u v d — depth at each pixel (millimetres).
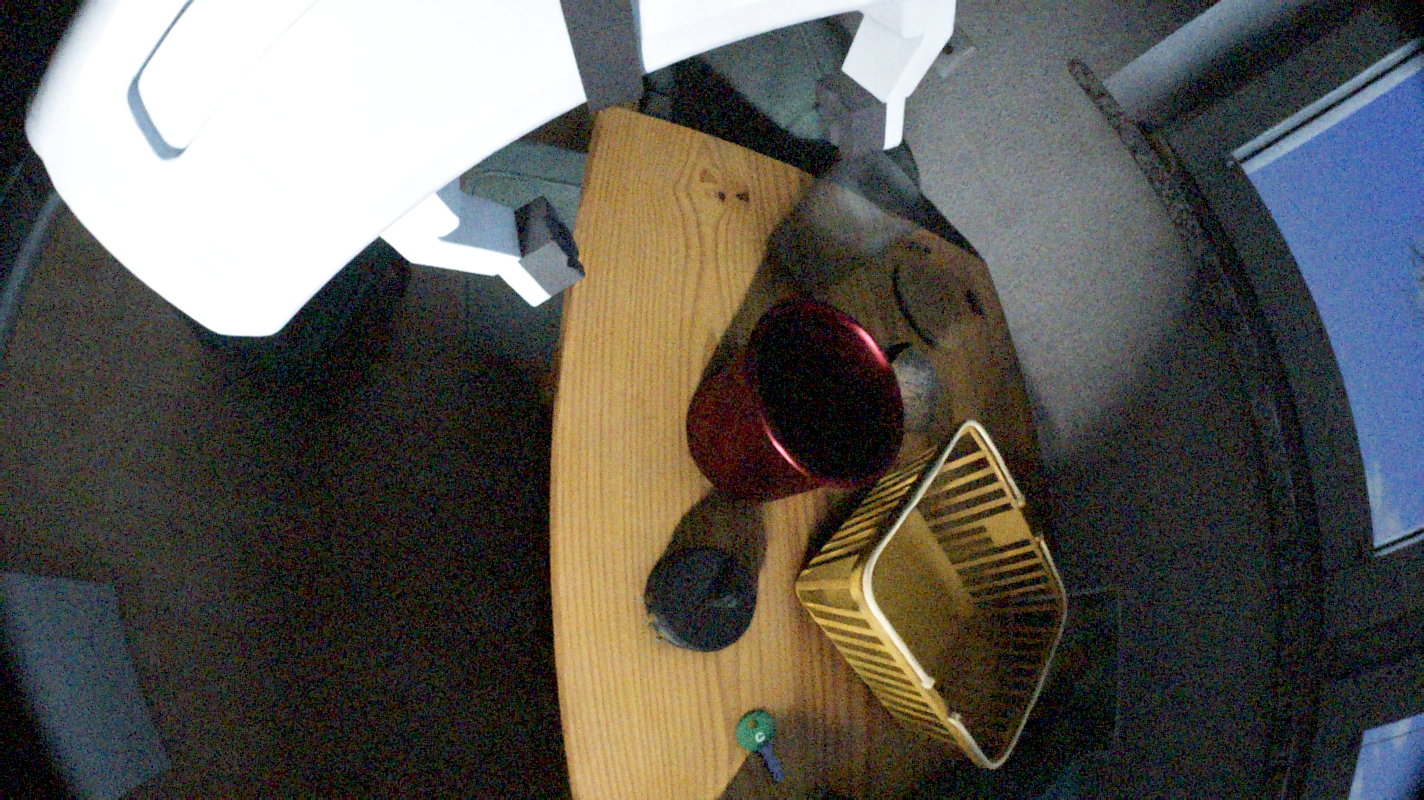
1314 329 231
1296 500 253
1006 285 513
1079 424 421
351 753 511
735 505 255
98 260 327
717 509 249
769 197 354
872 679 258
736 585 220
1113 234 382
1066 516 422
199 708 342
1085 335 419
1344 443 195
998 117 508
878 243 410
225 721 372
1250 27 185
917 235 457
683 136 331
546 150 429
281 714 459
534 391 941
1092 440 405
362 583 648
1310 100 164
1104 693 259
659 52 56
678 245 292
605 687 191
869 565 183
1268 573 214
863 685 258
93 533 270
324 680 540
